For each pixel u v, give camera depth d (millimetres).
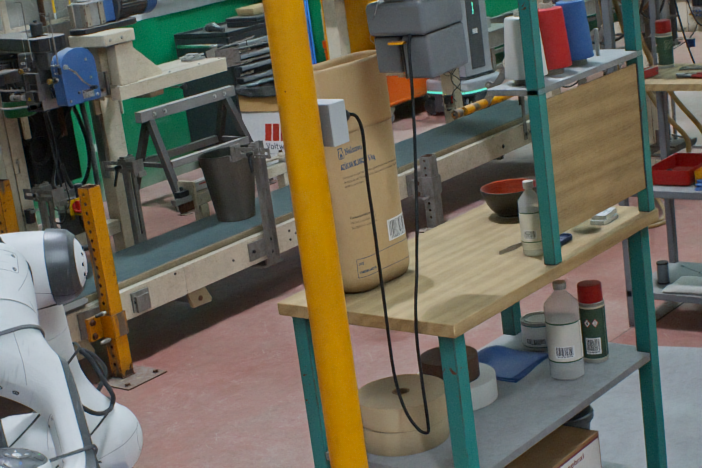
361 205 3085
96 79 5416
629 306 5181
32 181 6153
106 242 5280
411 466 3087
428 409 3135
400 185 6761
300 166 2680
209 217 6330
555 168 3120
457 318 2881
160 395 5174
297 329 3165
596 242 3268
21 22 6036
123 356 5380
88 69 5383
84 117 6140
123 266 5712
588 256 3238
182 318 6044
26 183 5984
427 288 3104
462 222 3599
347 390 2799
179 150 8292
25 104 5666
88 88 5389
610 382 3401
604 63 3248
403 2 2872
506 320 3805
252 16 8805
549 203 3103
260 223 6095
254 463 4467
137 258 5805
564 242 3288
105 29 5626
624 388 4608
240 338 5680
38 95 5333
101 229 5258
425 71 2891
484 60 9603
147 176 8774
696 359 4739
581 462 3464
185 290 5719
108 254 5291
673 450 4032
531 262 3186
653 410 3587
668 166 5211
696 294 5013
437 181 6841
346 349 2785
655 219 3475
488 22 10697
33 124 6138
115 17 5683
